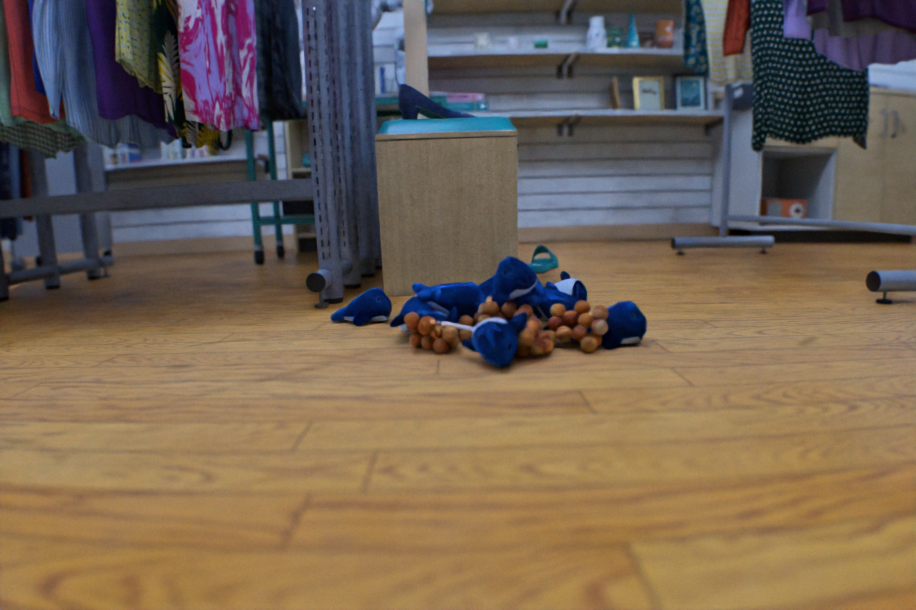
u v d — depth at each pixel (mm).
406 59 1850
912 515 346
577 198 3237
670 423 540
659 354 788
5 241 3291
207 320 1150
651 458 467
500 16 3020
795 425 517
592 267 1904
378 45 3055
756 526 356
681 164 3192
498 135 1315
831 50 1320
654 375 693
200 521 385
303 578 323
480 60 2930
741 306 1127
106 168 3002
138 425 569
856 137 1635
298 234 3002
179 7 1001
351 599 304
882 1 1177
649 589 303
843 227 1491
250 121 1350
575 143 3181
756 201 2718
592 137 3162
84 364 819
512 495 415
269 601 302
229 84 1226
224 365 798
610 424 543
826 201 2747
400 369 753
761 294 1266
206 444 521
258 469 468
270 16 1887
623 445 495
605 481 431
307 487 435
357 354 839
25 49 1042
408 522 383
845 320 964
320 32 1179
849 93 1602
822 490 394
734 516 371
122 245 3294
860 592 280
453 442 513
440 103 2421
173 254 3307
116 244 3293
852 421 516
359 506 405
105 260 2111
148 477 452
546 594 304
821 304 1123
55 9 990
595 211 3253
